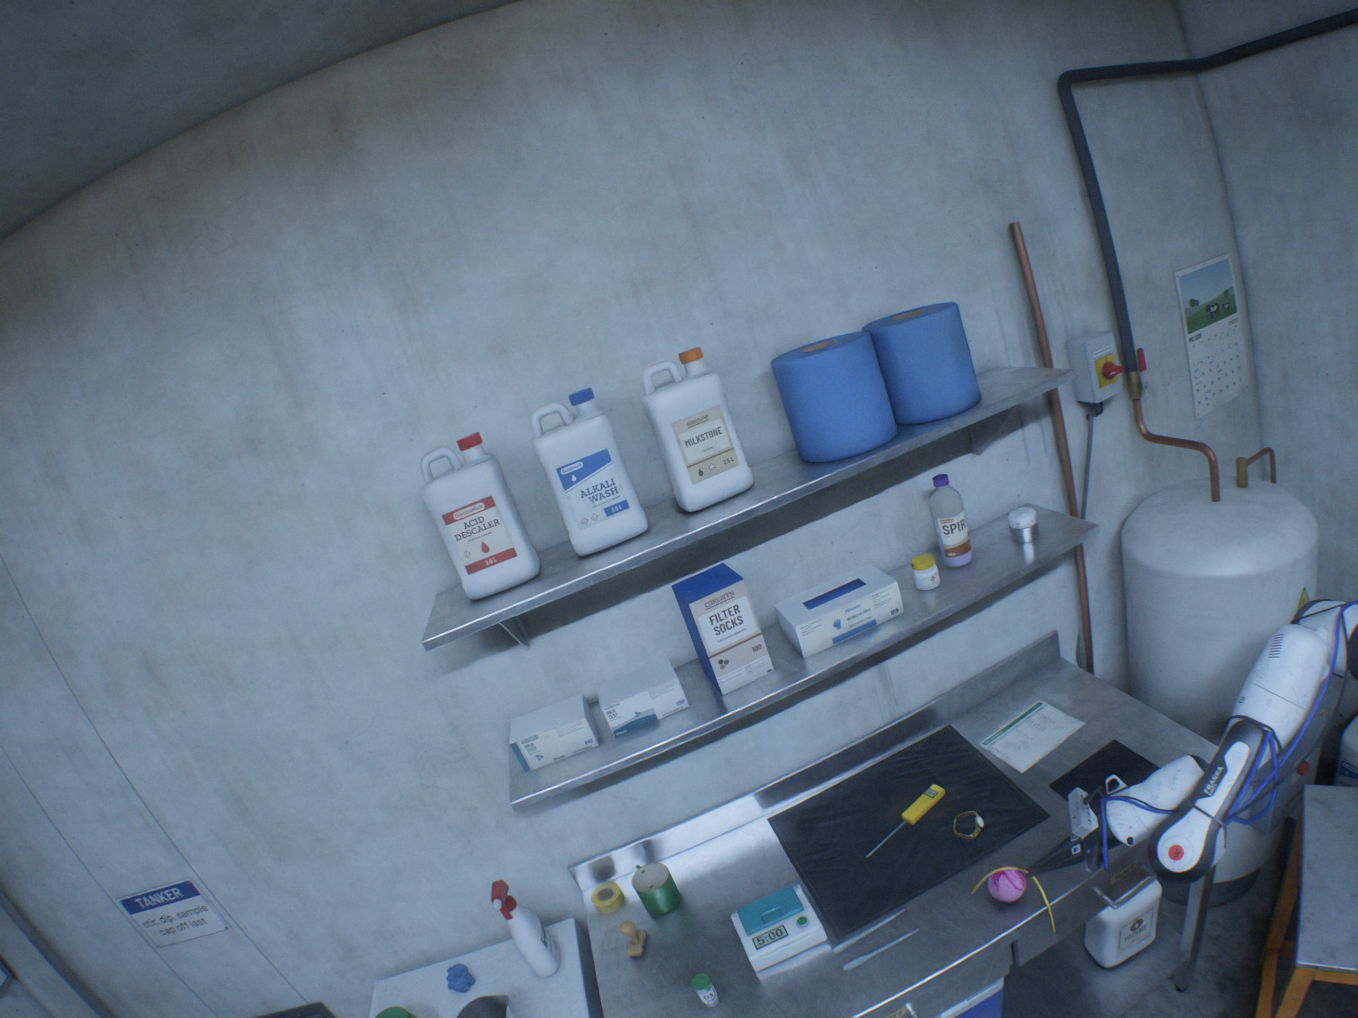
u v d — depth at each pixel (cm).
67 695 112.4
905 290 133.2
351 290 111.3
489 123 110.0
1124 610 166.7
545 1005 121.6
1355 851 86.9
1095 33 129.9
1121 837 88.4
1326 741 167.0
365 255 110.5
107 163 92.1
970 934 101.5
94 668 113.0
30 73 59.2
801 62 118.7
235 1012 135.9
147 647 115.0
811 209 125.6
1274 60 114.5
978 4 122.8
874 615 126.2
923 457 141.9
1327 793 101.4
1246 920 139.4
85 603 110.2
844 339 117.7
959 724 155.0
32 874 116.9
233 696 120.9
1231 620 118.9
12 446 100.8
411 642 126.8
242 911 130.6
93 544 108.6
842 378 111.4
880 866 124.4
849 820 139.9
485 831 138.7
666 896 131.1
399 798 132.9
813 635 124.7
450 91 107.1
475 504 108.2
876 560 144.6
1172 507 139.4
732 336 127.7
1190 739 117.5
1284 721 72.6
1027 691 155.4
